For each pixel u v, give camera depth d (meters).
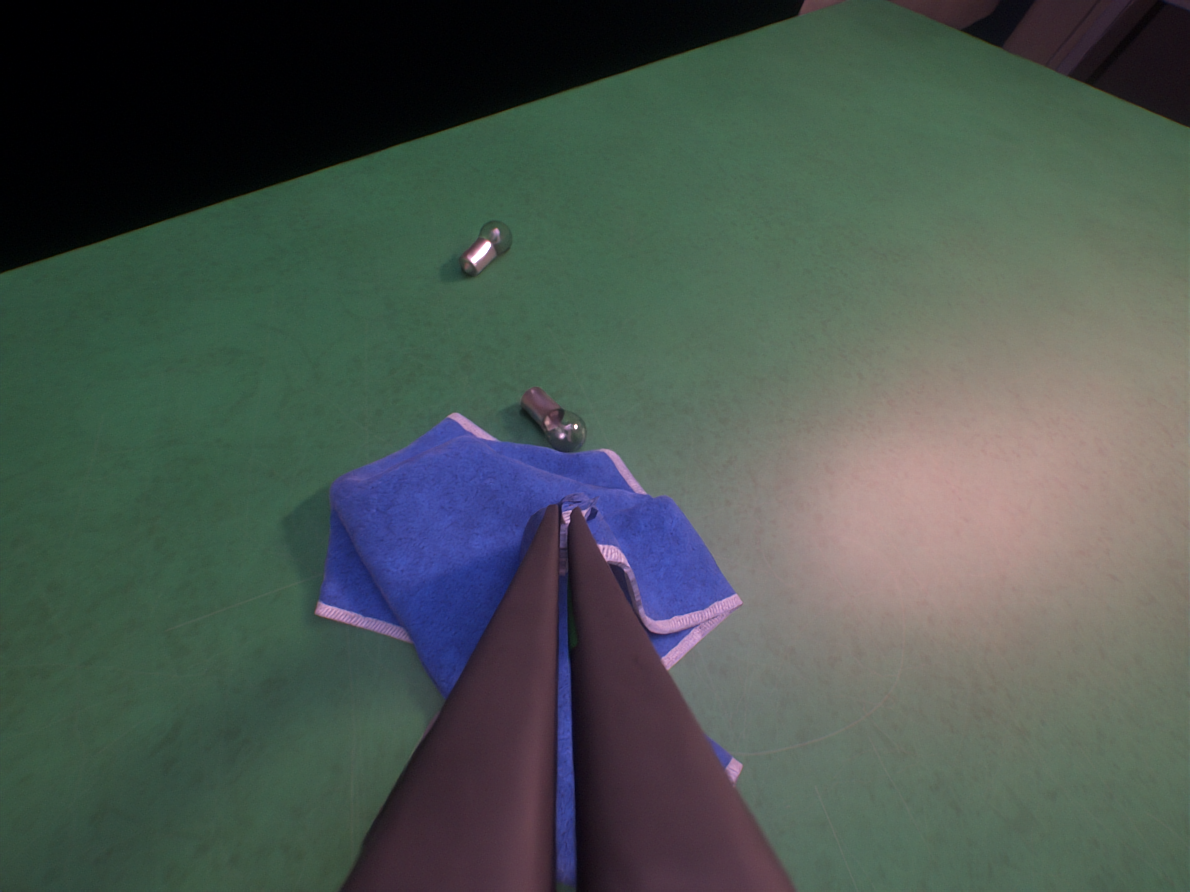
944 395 0.301
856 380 0.299
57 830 0.154
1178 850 0.186
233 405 0.240
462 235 0.329
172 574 0.197
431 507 0.194
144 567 0.197
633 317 0.306
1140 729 0.209
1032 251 0.402
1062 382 0.321
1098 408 0.311
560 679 0.177
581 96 0.453
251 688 0.179
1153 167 0.519
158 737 0.169
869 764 0.190
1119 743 0.205
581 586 0.087
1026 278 0.380
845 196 0.413
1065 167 0.493
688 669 0.200
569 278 0.318
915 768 0.191
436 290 0.298
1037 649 0.222
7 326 0.249
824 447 0.269
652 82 0.486
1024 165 0.485
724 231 0.366
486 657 0.066
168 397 0.238
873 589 0.228
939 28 0.684
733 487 0.249
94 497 0.209
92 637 0.182
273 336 0.265
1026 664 0.218
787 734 0.192
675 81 0.494
